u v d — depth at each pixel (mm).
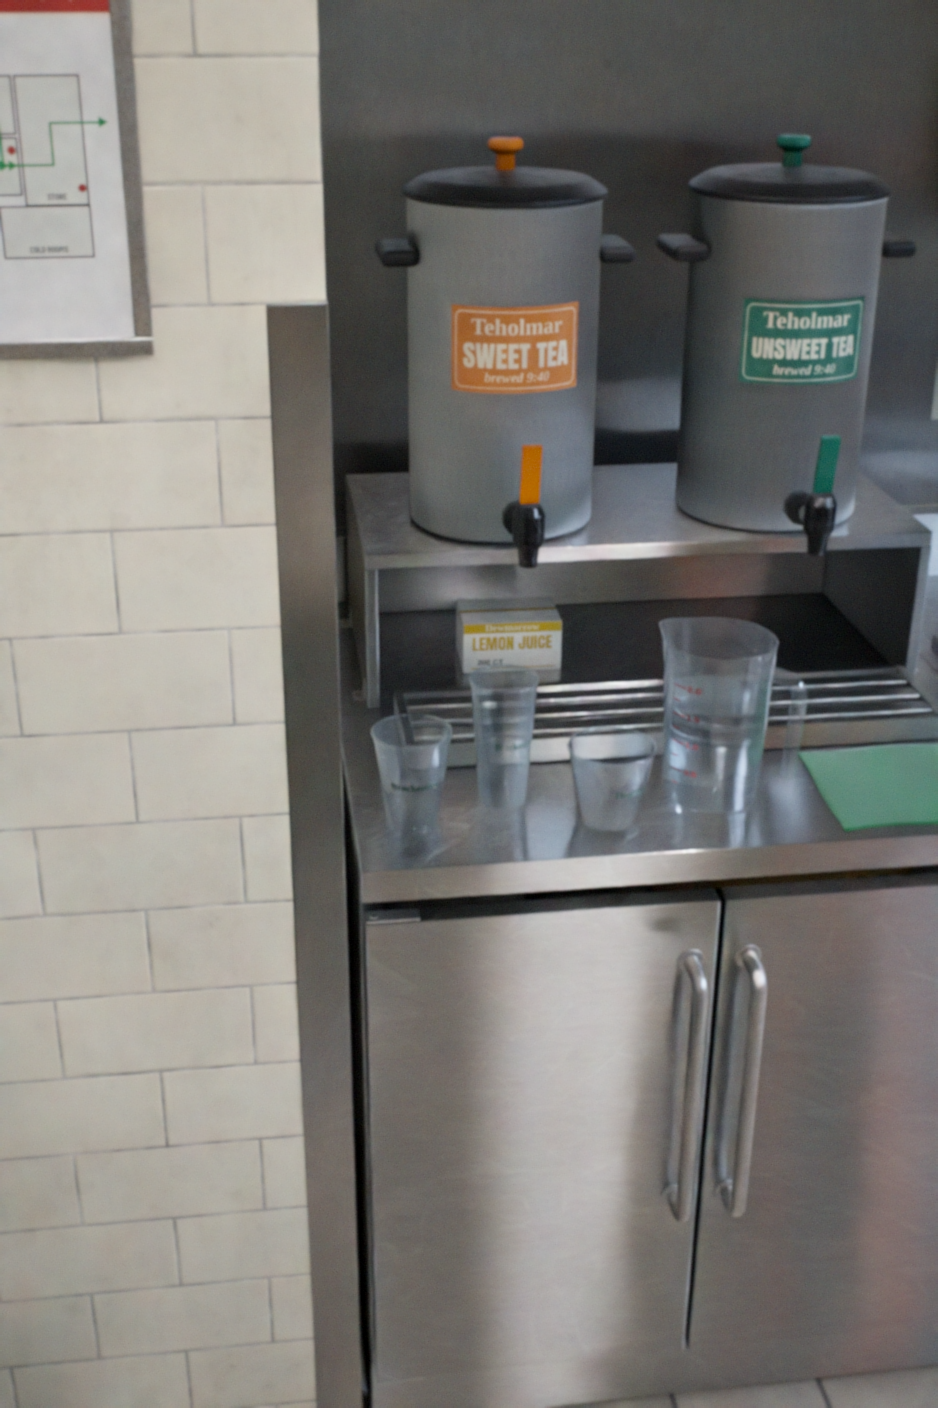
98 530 1481
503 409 1938
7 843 1600
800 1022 1891
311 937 1689
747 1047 1834
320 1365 1939
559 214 1860
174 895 1649
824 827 1792
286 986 1712
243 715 1577
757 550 2046
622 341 2338
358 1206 2207
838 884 1838
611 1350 2070
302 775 1610
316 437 1470
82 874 1625
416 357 1978
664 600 2416
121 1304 1862
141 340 1409
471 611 2181
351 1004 2094
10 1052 1701
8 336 1396
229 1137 1784
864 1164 1996
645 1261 2015
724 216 1929
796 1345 2204
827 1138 1971
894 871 2172
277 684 1568
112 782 1588
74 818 1598
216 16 1317
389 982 1792
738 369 1983
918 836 1777
